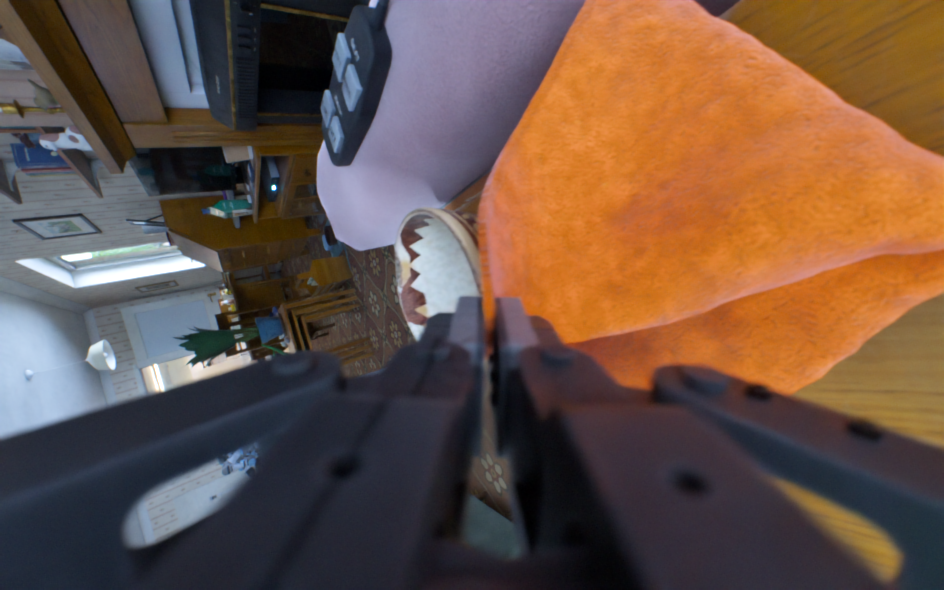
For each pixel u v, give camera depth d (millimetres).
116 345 4885
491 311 80
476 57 196
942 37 82
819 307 95
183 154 1779
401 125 267
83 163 1860
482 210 99
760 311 106
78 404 3951
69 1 836
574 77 122
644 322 106
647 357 137
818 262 86
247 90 1134
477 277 123
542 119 122
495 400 68
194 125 1356
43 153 1691
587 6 122
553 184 121
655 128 111
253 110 1231
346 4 978
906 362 98
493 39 184
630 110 115
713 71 102
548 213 119
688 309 103
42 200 2216
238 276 5554
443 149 267
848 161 80
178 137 1386
